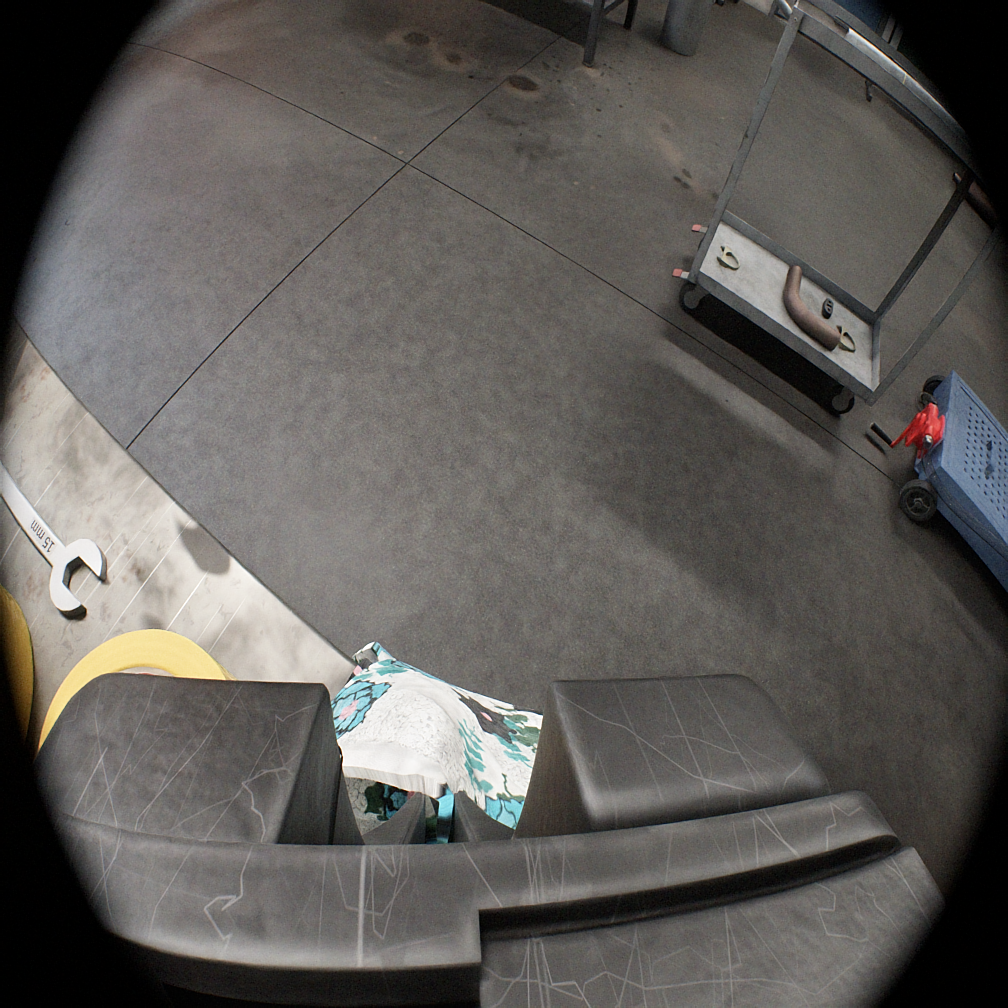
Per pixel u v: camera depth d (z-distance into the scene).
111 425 1.232
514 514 1.311
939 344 2.028
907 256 2.319
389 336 1.504
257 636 0.243
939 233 1.404
